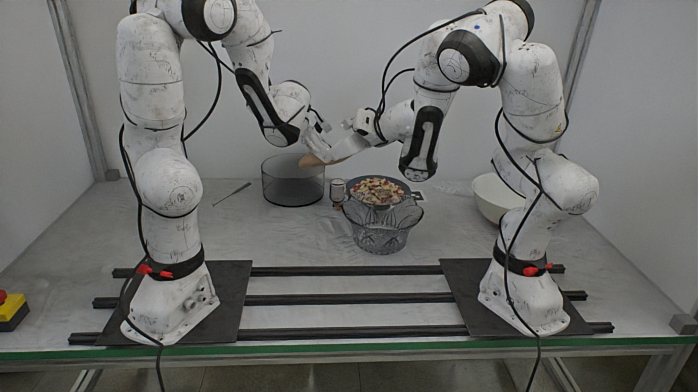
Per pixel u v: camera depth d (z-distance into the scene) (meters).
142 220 1.397
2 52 1.145
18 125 1.207
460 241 1.362
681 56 1.128
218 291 1.072
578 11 1.489
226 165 1.670
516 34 0.800
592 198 0.854
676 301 1.141
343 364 1.861
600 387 1.812
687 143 1.109
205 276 1.000
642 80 1.261
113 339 0.926
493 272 1.052
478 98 1.611
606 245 1.376
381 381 1.793
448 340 0.995
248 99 1.017
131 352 0.944
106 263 1.195
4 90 1.153
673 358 1.090
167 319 0.919
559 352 1.052
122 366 0.976
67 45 1.395
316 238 1.345
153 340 0.891
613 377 1.861
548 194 0.880
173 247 0.920
